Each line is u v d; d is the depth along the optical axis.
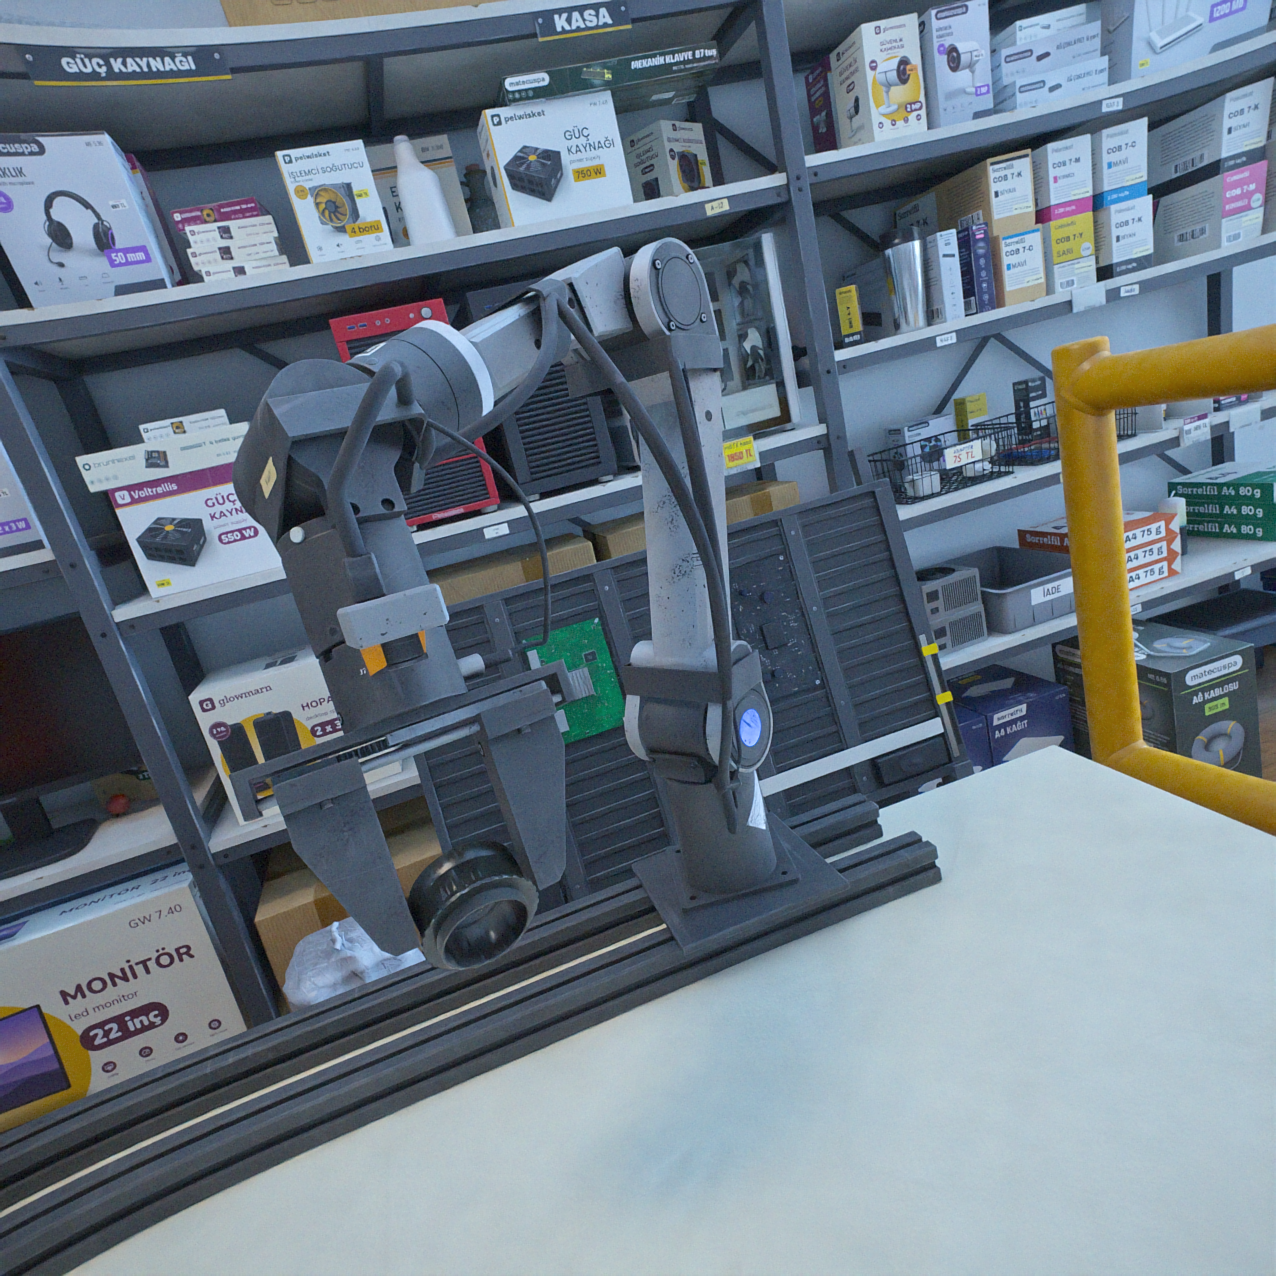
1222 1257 0.379
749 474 2.179
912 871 0.642
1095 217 1.900
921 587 1.943
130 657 1.481
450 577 1.725
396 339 0.425
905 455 2.147
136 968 1.603
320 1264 0.468
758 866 0.623
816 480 2.235
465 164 1.859
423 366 0.416
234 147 1.697
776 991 0.575
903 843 0.651
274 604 1.920
